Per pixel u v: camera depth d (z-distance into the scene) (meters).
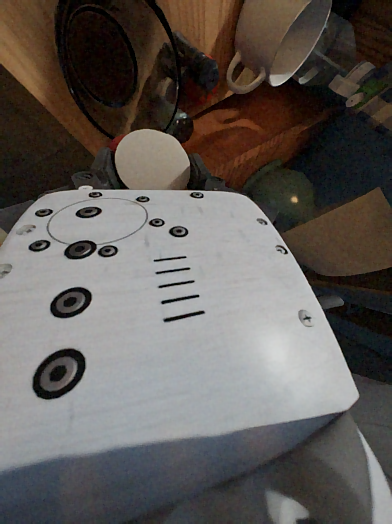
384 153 0.302
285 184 0.351
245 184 0.416
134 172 0.095
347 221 0.280
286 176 0.352
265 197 0.387
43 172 0.774
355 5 0.220
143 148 0.088
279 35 0.179
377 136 0.307
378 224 0.275
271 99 0.335
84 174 0.078
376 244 0.283
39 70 0.162
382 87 0.202
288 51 0.223
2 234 1.012
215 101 0.290
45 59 0.158
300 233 0.326
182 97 0.255
